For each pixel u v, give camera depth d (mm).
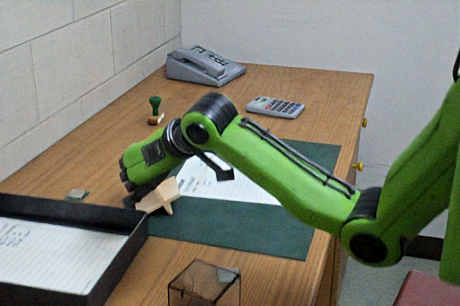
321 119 1704
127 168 1009
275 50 2281
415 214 784
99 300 947
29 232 1153
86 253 1088
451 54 2102
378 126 2269
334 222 864
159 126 1660
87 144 1551
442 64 2122
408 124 2234
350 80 2027
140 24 1998
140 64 2032
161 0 2142
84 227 1176
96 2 1704
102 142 1562
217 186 1334
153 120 1659
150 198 1241
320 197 870
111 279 987
